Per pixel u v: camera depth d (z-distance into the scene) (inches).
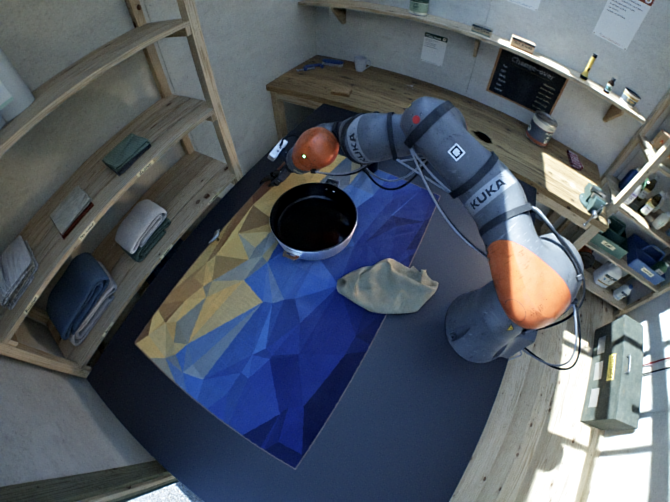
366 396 28.58
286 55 63.87
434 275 36.14
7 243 24.39
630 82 33.69
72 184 30.03
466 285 35.31
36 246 24.58
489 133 54.04
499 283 19.95
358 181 44.47
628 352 46.89
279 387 29.00
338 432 26.48
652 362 42.59
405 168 46.26
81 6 20.03
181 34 25.78
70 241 24.74
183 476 22.60
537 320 17.44
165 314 33.02
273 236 39.01
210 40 42.57
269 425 26.69
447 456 24.40
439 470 23.60
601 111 42.60
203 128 54.05
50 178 28.26
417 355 30.86
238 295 34.71
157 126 35.36
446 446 25.04
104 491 15.93
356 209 38.06
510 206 19.23
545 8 34.81
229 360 30.41
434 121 19.99
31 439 13.79
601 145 48.00
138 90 35.82
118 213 43.55
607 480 37.22
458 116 21.32
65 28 19.99
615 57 32.59
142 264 39.22
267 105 68.81
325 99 59.33
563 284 16.71
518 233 18.59
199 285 35.31
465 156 20.14
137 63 32.80
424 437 25.81
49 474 12.41
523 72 48.51
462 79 59.48
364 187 43.80
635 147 41.78
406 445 25.46
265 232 39.56
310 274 36.19
